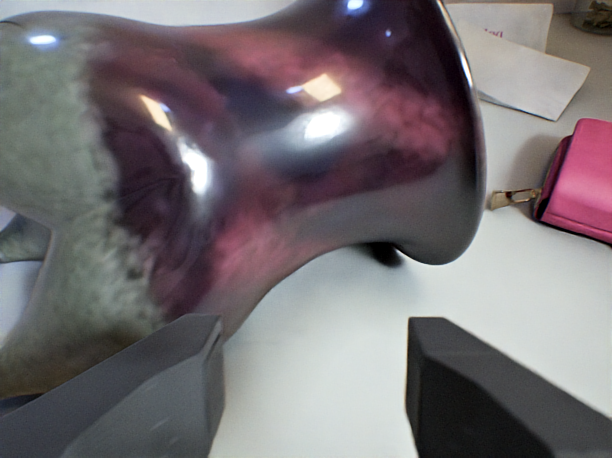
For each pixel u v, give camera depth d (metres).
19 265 0.303
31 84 0.167
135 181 0.177
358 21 0.201
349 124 0.199
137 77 0.175
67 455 0.070
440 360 0.096
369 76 0.197
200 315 0.119
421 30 0.187
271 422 0.228
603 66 0.535
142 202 0.178
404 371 0.249
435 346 0.102
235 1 0.595
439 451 0.098
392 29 0.194
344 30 0.202
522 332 0.267
